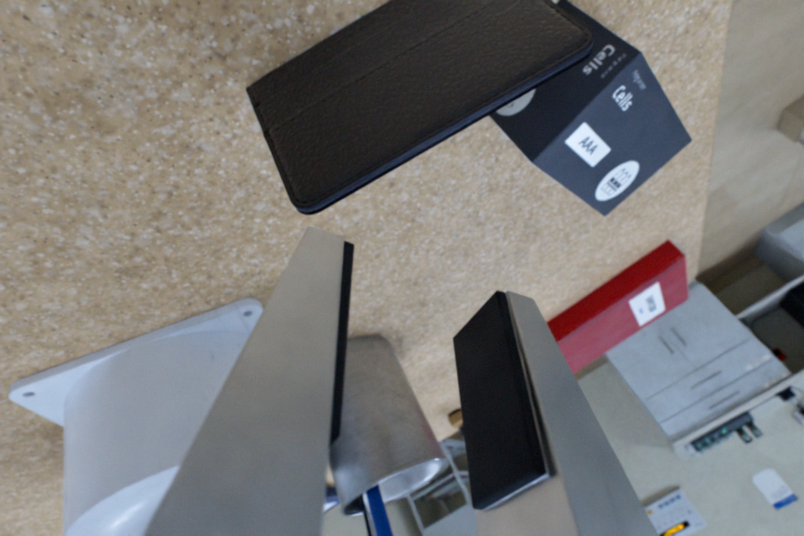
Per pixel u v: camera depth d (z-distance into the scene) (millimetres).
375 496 282
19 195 167
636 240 424
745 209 2741
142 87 157
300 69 165
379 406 310
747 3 1418
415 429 308
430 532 3087
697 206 424
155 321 244
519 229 326
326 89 156
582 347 529
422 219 272
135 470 207
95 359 239
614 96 182
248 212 215
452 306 372
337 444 306
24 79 141
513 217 311
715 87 295
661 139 219
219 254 227
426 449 301
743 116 1919
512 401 70
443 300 358
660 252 454
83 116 156
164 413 222
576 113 183
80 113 155
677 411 2978
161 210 195
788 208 3057
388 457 289
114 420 222
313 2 159
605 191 234
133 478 205
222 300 253
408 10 164
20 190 165
